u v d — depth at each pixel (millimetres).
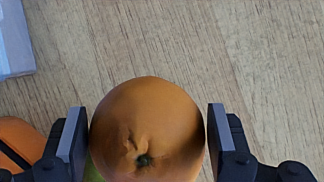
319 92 352
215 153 176
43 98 401
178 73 373
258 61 358
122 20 378
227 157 161
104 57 385
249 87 362
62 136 175
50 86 398
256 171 157
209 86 369
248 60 360
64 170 156
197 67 369
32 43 397
